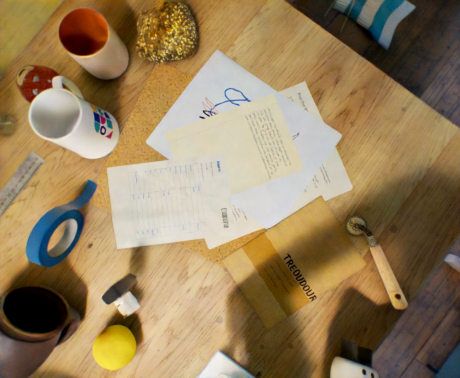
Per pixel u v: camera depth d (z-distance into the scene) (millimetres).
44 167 463
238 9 475
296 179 459
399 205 463
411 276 459
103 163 464
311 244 455
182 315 455
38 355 370
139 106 464
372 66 472
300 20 474
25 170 462
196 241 456
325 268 455
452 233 462
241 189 456
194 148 460
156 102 464
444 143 467
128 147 461
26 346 354
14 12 427
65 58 470
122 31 472
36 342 363
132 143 462
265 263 451
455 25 1358
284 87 470
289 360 453
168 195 458
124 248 459
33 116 371
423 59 1351
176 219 454
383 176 465
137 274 440
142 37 445
